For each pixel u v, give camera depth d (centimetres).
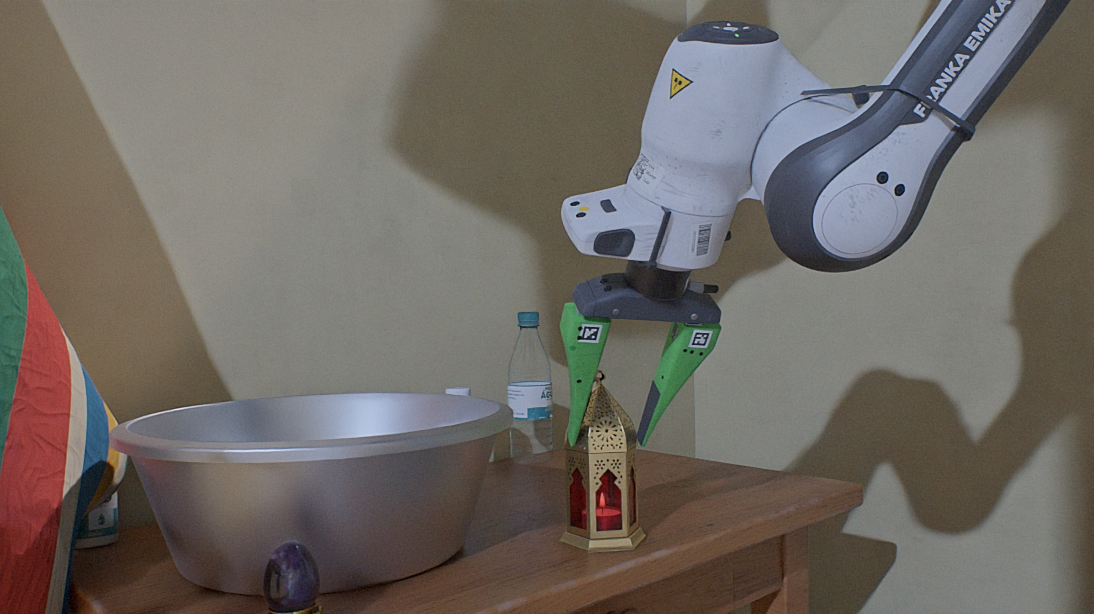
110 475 78.5
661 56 152.2
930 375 124.9
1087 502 109.9
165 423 81.2
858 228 53.1
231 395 98.7
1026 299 114.9
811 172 52.9
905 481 128.1
